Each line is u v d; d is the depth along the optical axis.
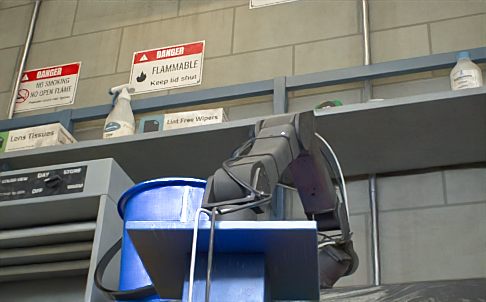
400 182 2.079
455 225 1.969
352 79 2.231
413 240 1.983
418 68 2.173
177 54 2.573
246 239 0.953
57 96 2.647
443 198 2.017
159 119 2.105
